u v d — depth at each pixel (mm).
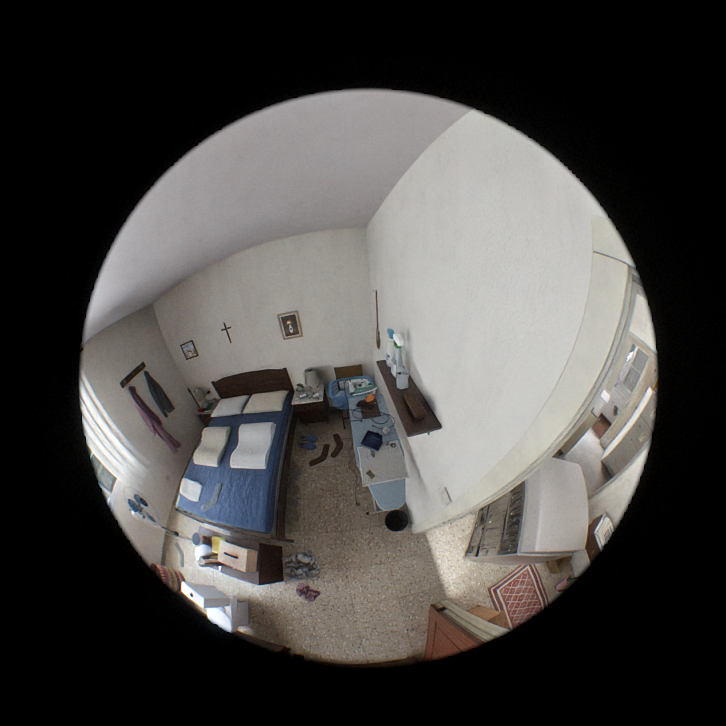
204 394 1935
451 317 488
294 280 1552
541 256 142
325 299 1748
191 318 1389
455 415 546
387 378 954
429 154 214
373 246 1253
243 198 365
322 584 725
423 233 490
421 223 475
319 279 1606
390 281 1021
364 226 1310
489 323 334
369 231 1270
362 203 763
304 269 1508
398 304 964
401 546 1059
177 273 768
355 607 536
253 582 435
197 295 1269
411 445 1095
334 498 1519
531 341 225
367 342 2147
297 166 280
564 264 105
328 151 227
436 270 497
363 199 701
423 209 422
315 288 1654
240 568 450
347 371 2258
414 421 679
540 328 198
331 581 762
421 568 839
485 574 598
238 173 183
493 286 287
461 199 246
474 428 441
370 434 1210
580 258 70
